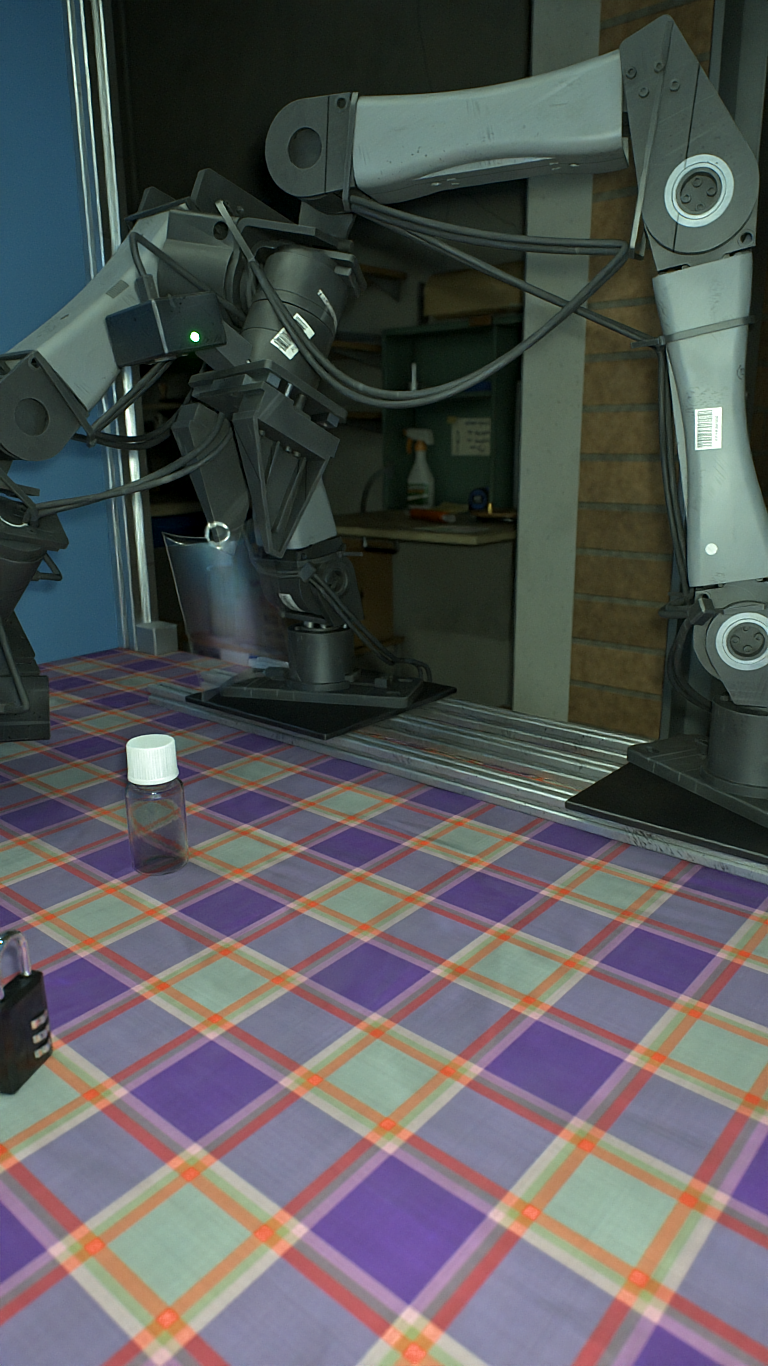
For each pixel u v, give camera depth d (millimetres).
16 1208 325
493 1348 274
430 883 559
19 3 972
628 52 506
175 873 575
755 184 503
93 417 1118
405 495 2651
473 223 2388
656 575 1278
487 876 567
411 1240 311
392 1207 324
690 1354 271
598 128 529
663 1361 269
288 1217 320
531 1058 401
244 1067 397
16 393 589
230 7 2757
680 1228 314
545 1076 389
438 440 2589
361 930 506
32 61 993
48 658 1125
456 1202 326
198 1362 270
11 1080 378
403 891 549
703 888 549
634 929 505
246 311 647
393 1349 274
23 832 637
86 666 1104
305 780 729
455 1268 300
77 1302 289
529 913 523
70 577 1130
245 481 663
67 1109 373
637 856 592
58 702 953
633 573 1299
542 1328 280
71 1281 297
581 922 512
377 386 2702
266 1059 402
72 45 1009
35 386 598
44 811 673
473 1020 427
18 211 1008
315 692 849
